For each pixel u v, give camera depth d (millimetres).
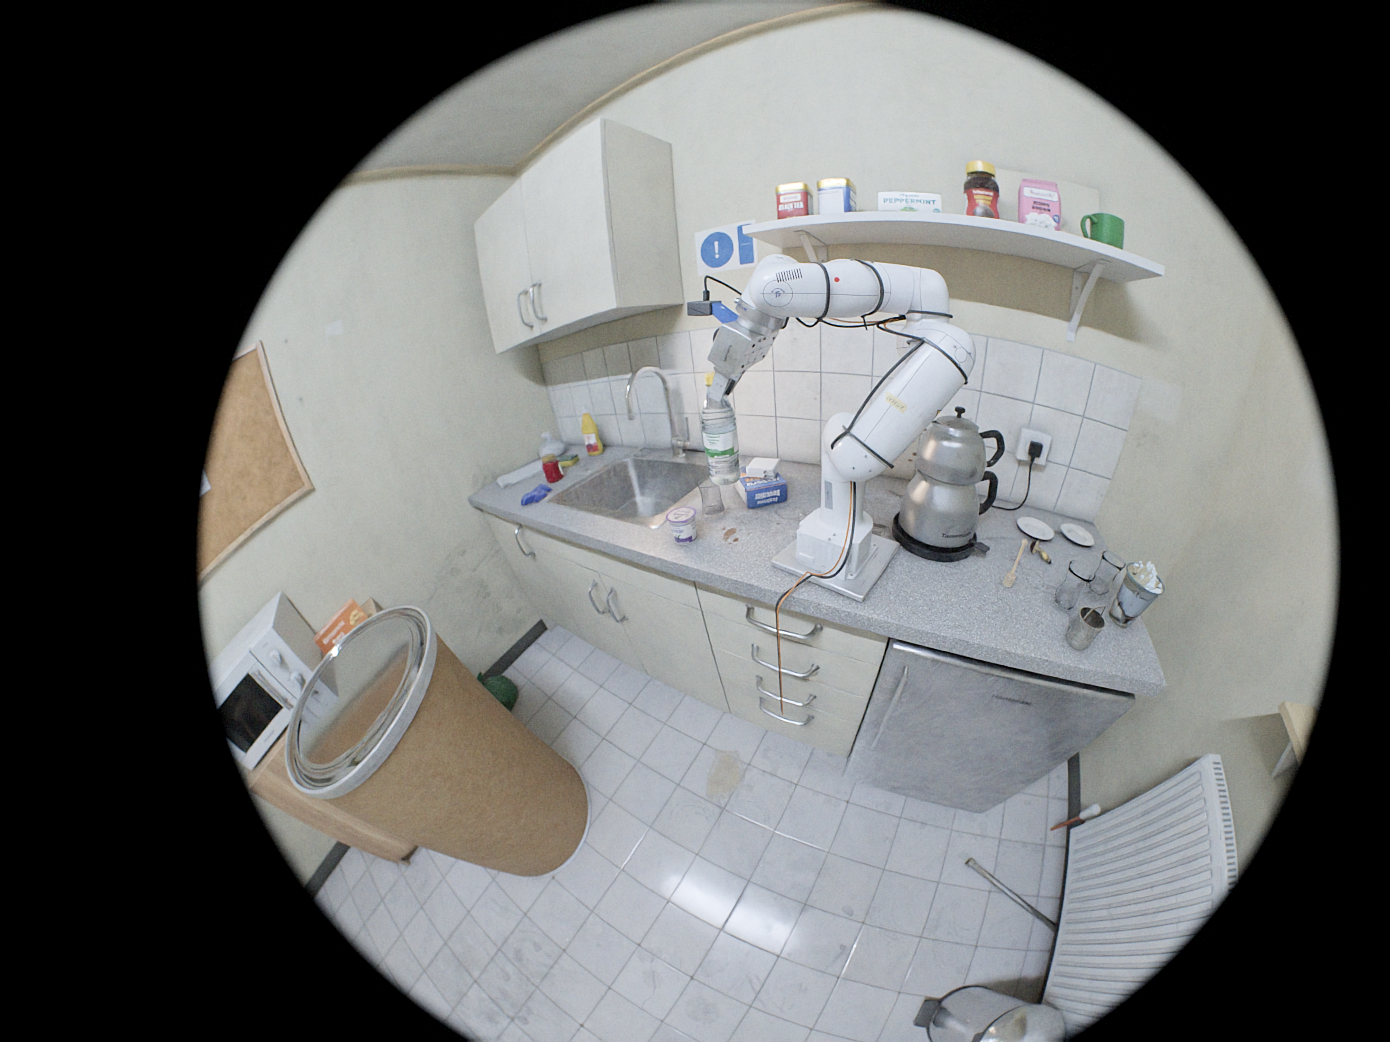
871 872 828
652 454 1292
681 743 1266
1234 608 382
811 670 786
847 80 336
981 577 635
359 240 358
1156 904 210
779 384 994
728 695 1115
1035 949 461
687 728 1322
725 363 463
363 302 505
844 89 359
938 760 769
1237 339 260
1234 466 399
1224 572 436
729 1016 450
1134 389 525
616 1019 394
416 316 725
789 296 363
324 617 644
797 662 823
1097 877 433
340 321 457
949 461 579
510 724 792
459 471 1140
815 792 1087
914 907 705
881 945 619
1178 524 611
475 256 815
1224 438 412
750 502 880
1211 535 500
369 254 425
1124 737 702
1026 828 826
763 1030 410
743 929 699
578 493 1121
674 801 1069
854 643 696
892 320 478
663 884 815
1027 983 371
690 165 624
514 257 716
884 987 498
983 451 572
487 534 1341
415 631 578
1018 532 755
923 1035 330
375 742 346
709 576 705
